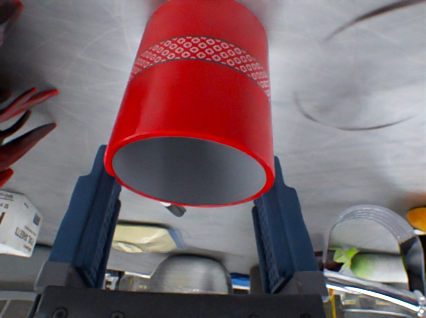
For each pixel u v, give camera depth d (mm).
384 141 248
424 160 270
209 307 88
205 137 100
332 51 171
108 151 115
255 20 150
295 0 145
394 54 167
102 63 196
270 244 130
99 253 124
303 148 271
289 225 124
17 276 851
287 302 91
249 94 118
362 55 171
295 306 90
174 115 102
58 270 98
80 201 122
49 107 246
